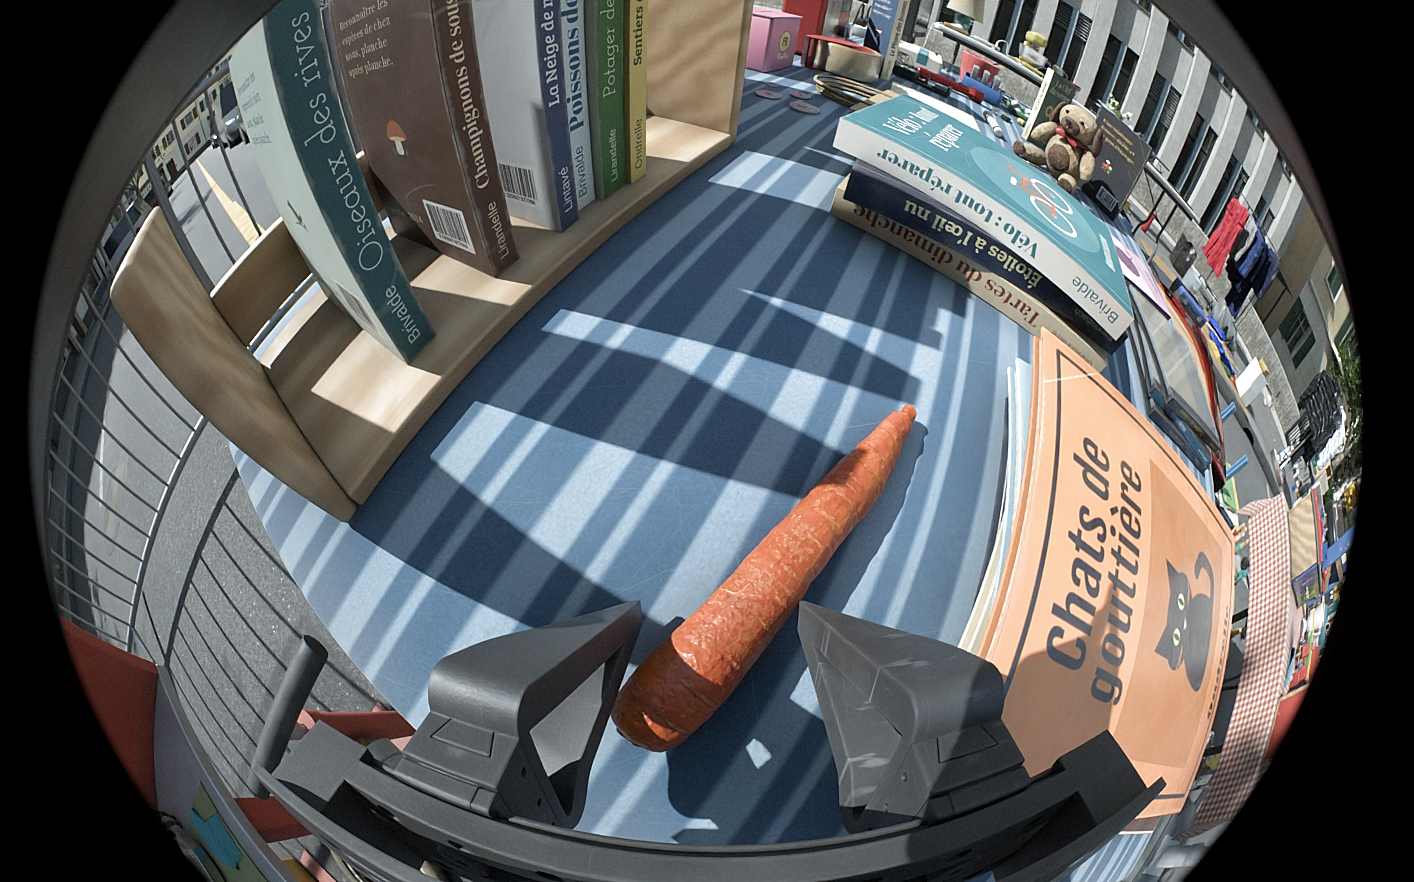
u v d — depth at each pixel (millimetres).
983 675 57
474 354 182
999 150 247
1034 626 103
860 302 223
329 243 112
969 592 149
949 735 52
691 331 204
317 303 191
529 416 177
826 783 112
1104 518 123
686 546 155
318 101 67
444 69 103
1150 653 89
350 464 146
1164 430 201
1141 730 70
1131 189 347
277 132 68
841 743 82
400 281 146
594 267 224
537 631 92
